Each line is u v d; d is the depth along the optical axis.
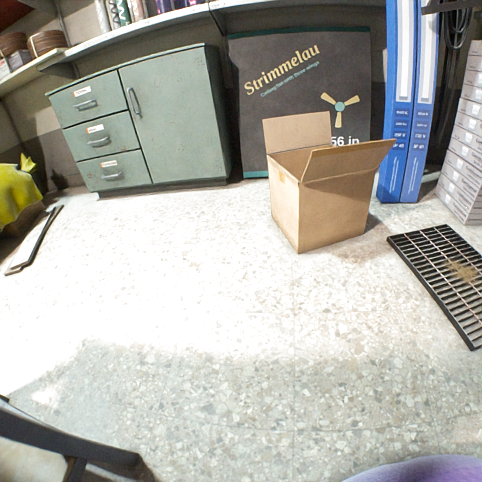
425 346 0.488
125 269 0.862
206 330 0.629
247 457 0.379
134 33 0.938
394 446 0.343
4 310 0.749
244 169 1.264
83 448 0.264
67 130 1.089
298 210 0.704
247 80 1.028
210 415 0.454
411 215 0.892
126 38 0.994
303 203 0.687
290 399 0.462
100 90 0.948
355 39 0.852
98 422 0.444
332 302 0.643
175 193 1.297
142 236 1.016
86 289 0.801
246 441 0.404
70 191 1.649
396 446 0.342
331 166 0.600
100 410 0.468
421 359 0.466
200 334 0.621
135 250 0.945
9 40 0.784
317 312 0.626
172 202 1.219
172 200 1.236
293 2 0.797
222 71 1.127
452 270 0.631
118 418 0.453
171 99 0.965
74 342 0.626
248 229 0.955
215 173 1.187
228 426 0.432
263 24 0.950
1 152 1.320
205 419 0.448
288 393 0.473
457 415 0.348
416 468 0.226
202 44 0.803
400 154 0.847
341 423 0.403
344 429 0.393
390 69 0.705
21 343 0.626
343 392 0.453
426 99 0.708
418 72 0.662
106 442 0.408
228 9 0.840
